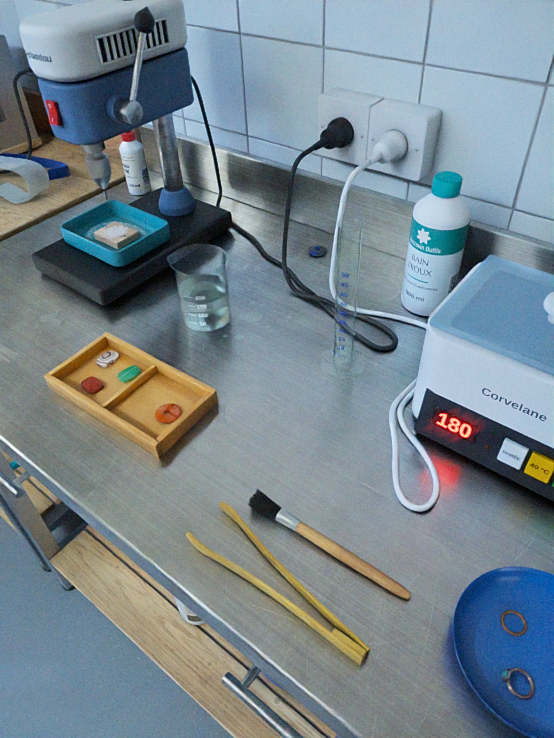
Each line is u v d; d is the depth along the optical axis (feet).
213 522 1.790
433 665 1.461
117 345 2.361
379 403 2.140
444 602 1.579
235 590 1.625
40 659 4.306
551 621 1.519
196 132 3.343
